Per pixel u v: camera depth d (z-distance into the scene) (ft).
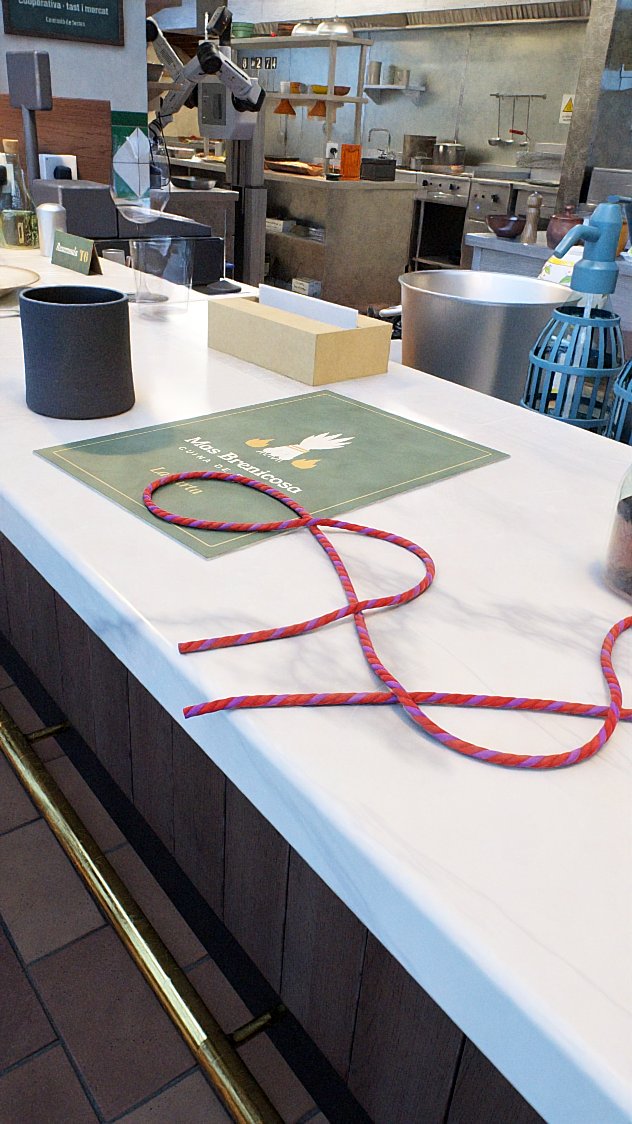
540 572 1.628
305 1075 3.936
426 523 1.798
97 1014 4.243
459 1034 2.779
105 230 5.887
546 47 21.925
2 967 4.440
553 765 1.117
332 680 1.273
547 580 1.601
